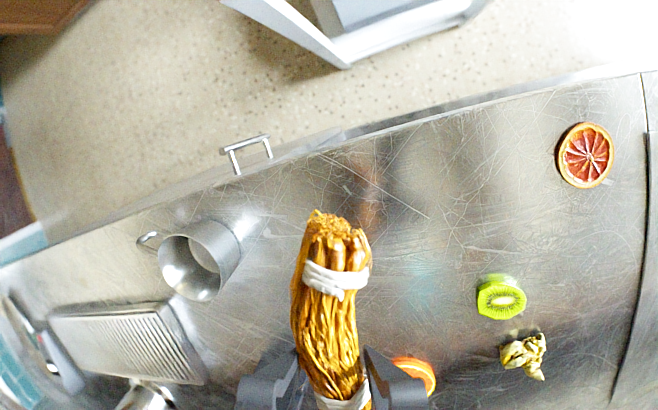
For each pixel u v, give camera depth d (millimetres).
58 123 1377
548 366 295
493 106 228
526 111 224
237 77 1147
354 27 844
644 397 285
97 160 1393
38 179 1548
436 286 285
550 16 875
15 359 1184
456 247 270
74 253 371
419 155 251
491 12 919
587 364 287
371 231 279
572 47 892
